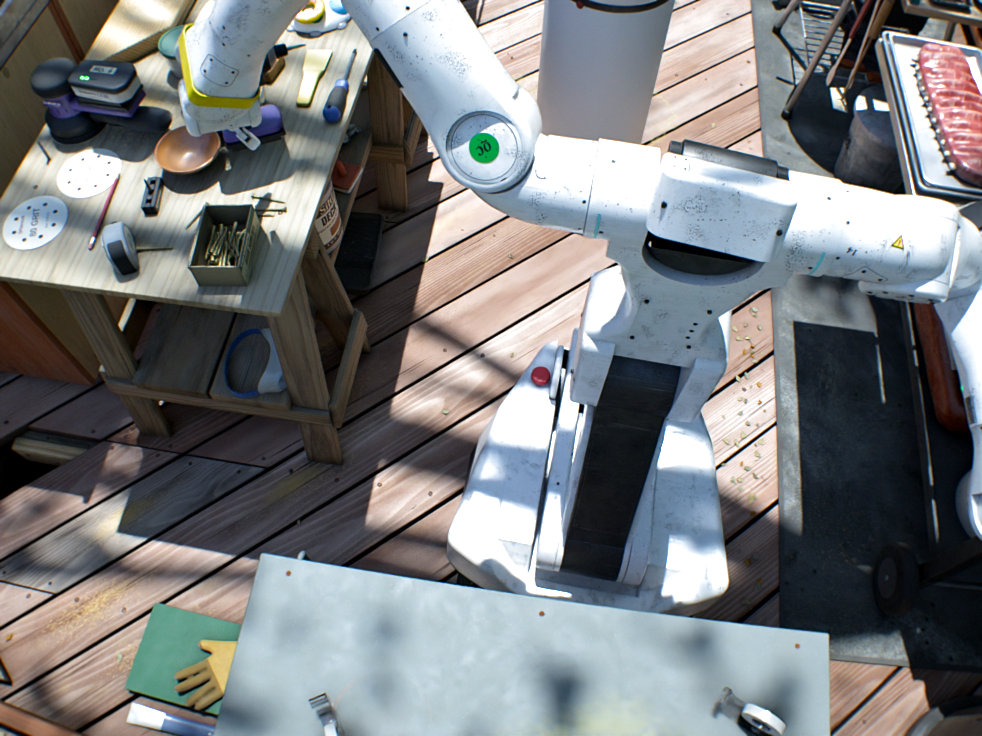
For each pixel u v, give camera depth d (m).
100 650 1.680
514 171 0.739
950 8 1.708
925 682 1.668
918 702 1.646
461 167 0.745
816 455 1.946
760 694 1.043
